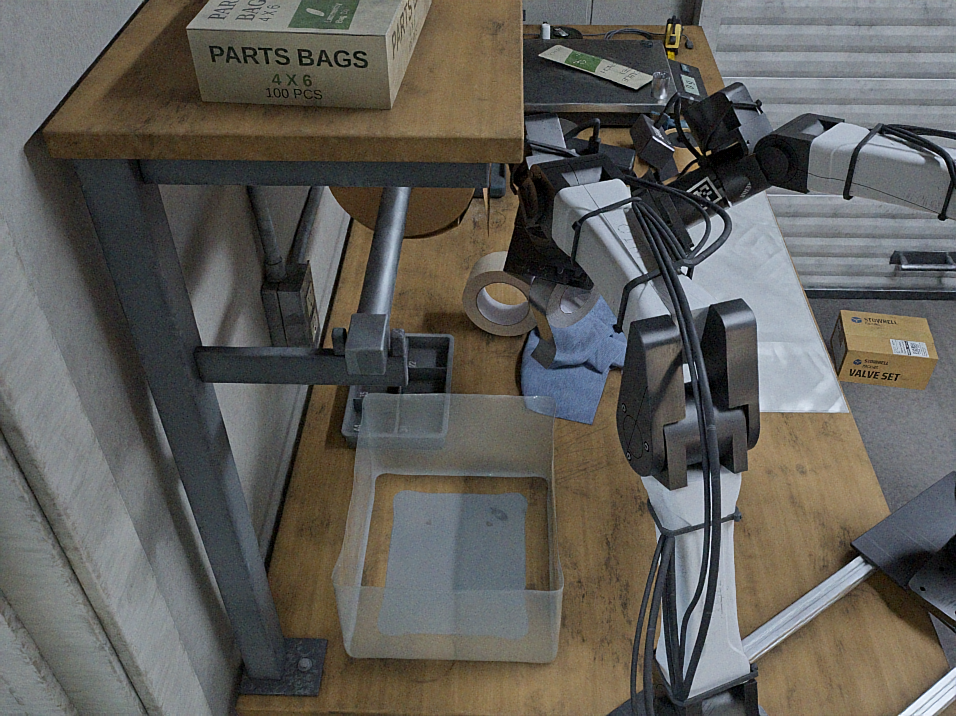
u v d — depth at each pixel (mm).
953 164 803
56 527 561
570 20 2399
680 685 715
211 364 661
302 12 527
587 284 981
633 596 1021
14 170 515
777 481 1145
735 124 965
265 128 515
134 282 597
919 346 2515
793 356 1320
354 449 1190
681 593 714
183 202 785
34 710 686
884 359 2510
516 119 521
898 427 2451
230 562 806
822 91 2437
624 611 1006
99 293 625
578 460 1174
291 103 536
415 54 589
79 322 597
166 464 756
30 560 575
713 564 627
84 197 555
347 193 837
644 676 679
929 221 2692
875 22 2321
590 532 1087
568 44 2009
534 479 1150
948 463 2353
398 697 933
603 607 1010
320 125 517
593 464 1168
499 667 957
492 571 1047
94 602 616
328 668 957
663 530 688
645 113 1816
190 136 513
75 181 588
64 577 587
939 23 2318
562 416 1231
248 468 1001
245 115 527
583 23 2403
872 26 2331
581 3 2368
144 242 576
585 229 746
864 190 884
